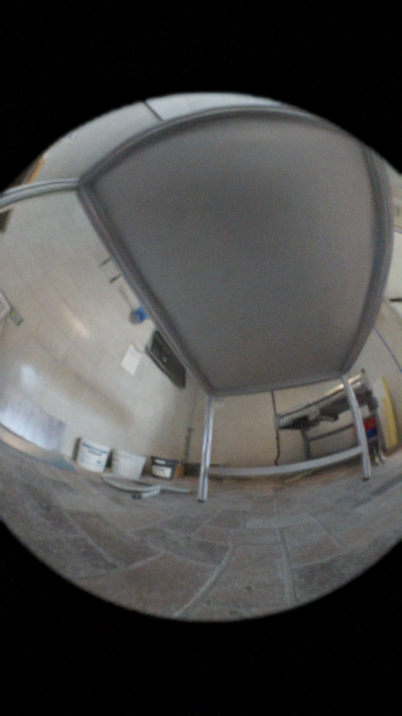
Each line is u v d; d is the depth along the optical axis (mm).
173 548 139
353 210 150
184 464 1954
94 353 1076
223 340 648
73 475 358
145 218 283
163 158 132
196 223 305
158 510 364
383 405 921
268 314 524
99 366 1112
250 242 336
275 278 412
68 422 715
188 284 460
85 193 144
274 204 234
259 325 568
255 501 567
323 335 560
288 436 1866
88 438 836
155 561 79
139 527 200
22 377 432
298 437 1793
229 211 271
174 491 739
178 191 226
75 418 783
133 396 1455
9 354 344
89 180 118
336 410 1231
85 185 127
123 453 873
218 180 199
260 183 191
